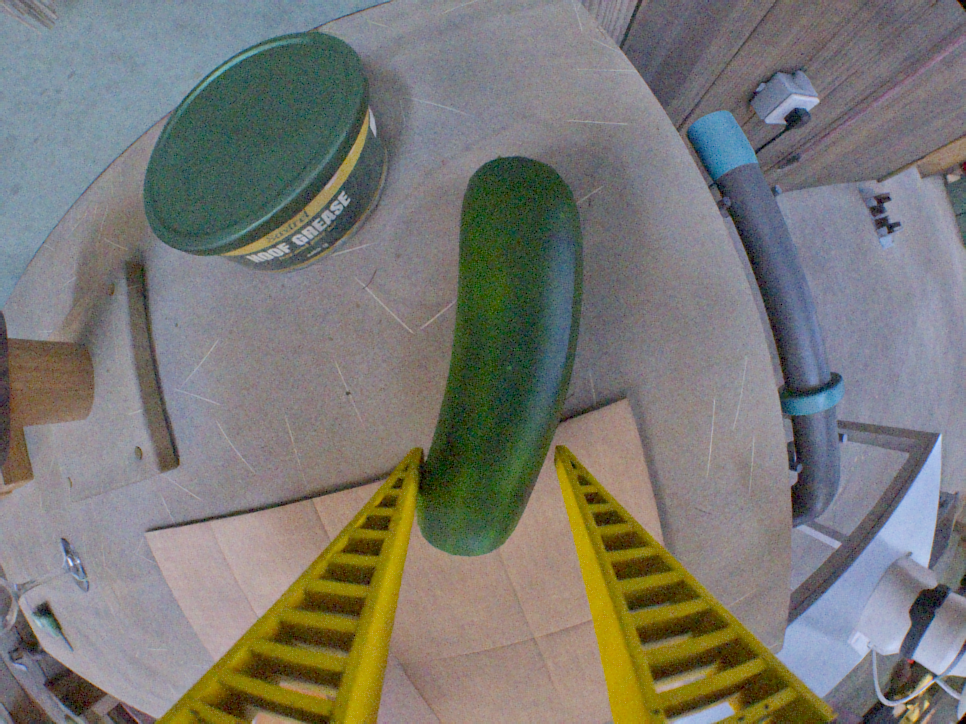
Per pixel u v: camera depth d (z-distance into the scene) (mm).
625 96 157
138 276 156
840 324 1006
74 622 160
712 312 153
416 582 150
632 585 66
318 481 156
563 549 149
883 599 209
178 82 143
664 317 154
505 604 149
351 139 105
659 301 154
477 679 148
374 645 58
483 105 158
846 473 990
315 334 157
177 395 159
